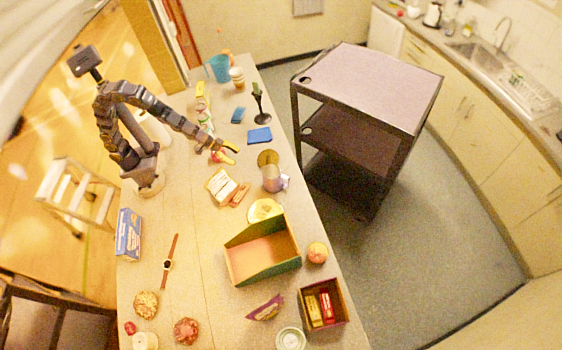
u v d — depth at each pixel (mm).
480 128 1523
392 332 1359
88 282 1760
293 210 973
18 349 861
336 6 2646
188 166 1166
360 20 2867
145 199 1087
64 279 1784
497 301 1291
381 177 1267
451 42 1598
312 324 725
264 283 825
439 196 1852
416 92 1080
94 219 2131
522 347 561
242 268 861
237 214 991
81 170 1726
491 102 1350
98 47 5051
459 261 1533
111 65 4138
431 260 1581
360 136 1451
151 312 772
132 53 4258
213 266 879
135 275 880
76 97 3677
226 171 1083
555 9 916
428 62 1846
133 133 876
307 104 2645
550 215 1050
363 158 1358
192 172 1142
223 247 862
